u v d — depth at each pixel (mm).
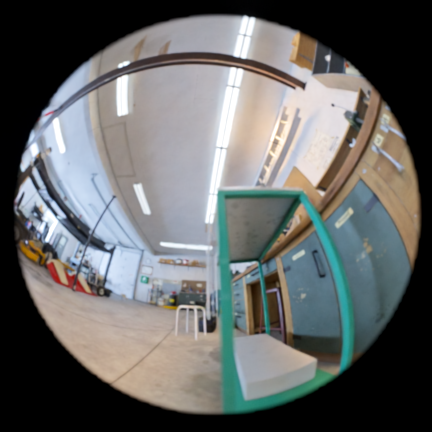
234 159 2445
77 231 2241
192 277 5682
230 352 123
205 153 2325
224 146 2137
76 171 1985
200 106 1561
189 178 2797
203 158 2414
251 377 109
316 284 416
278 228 623
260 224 585
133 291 4403
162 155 2276
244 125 1856
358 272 211
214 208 3517
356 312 136
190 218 3975
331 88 377
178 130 1895
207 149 2257
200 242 5302
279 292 851
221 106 1574
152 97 1277
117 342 347
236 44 494
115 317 905
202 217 3948
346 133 416
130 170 2447
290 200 458
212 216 3784
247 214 523
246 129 1918
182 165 2515
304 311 418
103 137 1591
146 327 993
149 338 671
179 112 1614
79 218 2012
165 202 3376
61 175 1815
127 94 1060
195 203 3452
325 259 406
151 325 1149
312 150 1025
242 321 1163
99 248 3201
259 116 1687
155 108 1468
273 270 840
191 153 2308
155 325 1203
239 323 1232
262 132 1940
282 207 491
